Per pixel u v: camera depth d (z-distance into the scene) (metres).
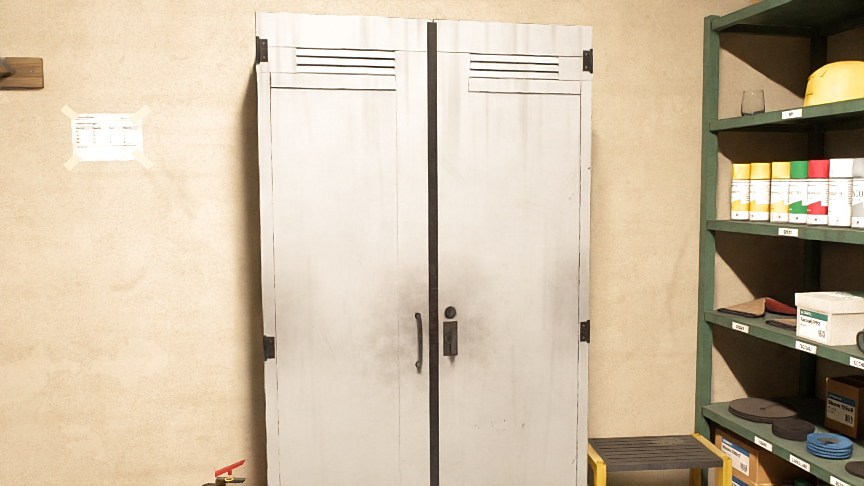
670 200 2.638
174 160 2.265
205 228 2.301
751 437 2.370
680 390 2.708
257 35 1.850
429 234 1.983
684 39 2.600
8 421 2.220
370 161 1.942
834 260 2.656
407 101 1.945
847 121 2.518
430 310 2.000
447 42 1.955
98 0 2.181
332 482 1.989
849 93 2.113
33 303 2.209
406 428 2.016
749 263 2.729
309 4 2.314
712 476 2.768
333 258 1.941
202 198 2.292
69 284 2.227
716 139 2.581
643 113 2.588
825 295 2.125
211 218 2.302
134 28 2.209
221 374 2.347
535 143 2.036
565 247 2.080
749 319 2.456
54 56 2.168
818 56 2.644
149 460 2.319
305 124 1.898
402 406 2.008
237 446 2.376
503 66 1.994
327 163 1.918
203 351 2.329
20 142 2.166
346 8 2.340
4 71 2.122
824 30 2.614
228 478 2.256
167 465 2.333
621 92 2.564
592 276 2.596
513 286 2.055
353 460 1.996
